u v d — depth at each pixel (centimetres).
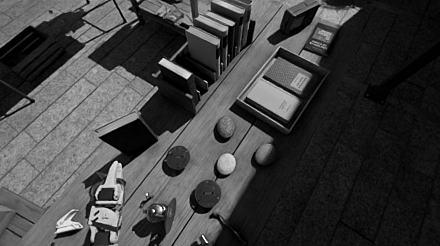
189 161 72.1
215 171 73.5
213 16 76.8
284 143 76.6
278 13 105.0
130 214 68.9
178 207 69.1
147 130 69.0
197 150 77.0
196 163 75.0
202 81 81.7
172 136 79.8
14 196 102.7
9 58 191.2
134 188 72.4
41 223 69.1
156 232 66.4
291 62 91.1
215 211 65.6
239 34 82.6
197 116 82.9
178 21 190.2
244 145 77.0
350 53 92.4
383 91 159.1
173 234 65.9
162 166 75.2
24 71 180.4
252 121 80.9
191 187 71.6
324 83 86.5
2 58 186.7
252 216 67.0
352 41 95.2
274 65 89.4
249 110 80.8
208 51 75.0
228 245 63.9
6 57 188.9
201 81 82.2
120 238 66.1
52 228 68.3
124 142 67.8
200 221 67.1
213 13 77.4
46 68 195.1
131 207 69.8
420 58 127.3
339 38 96.3
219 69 83.6
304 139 76.9
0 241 94.7
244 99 84.5
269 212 67.2
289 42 96.7
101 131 59.3
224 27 71.4
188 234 65.7
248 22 83.1
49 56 198.2
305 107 77.3
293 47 95.3
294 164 73.2
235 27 80.2
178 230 66.3
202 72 87.2
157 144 78.8
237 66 92.3
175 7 198.3
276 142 76.9
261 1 109.3
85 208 70.4
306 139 76.8
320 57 92.2
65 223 66.0
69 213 67.1
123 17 211.9
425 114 159.1
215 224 66.5
